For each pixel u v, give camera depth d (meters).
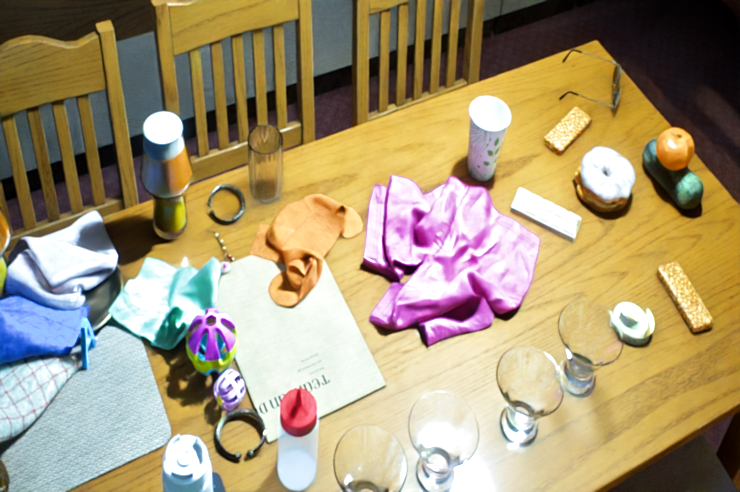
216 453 1.339
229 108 2.871
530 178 1.740
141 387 1.392
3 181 2.602
